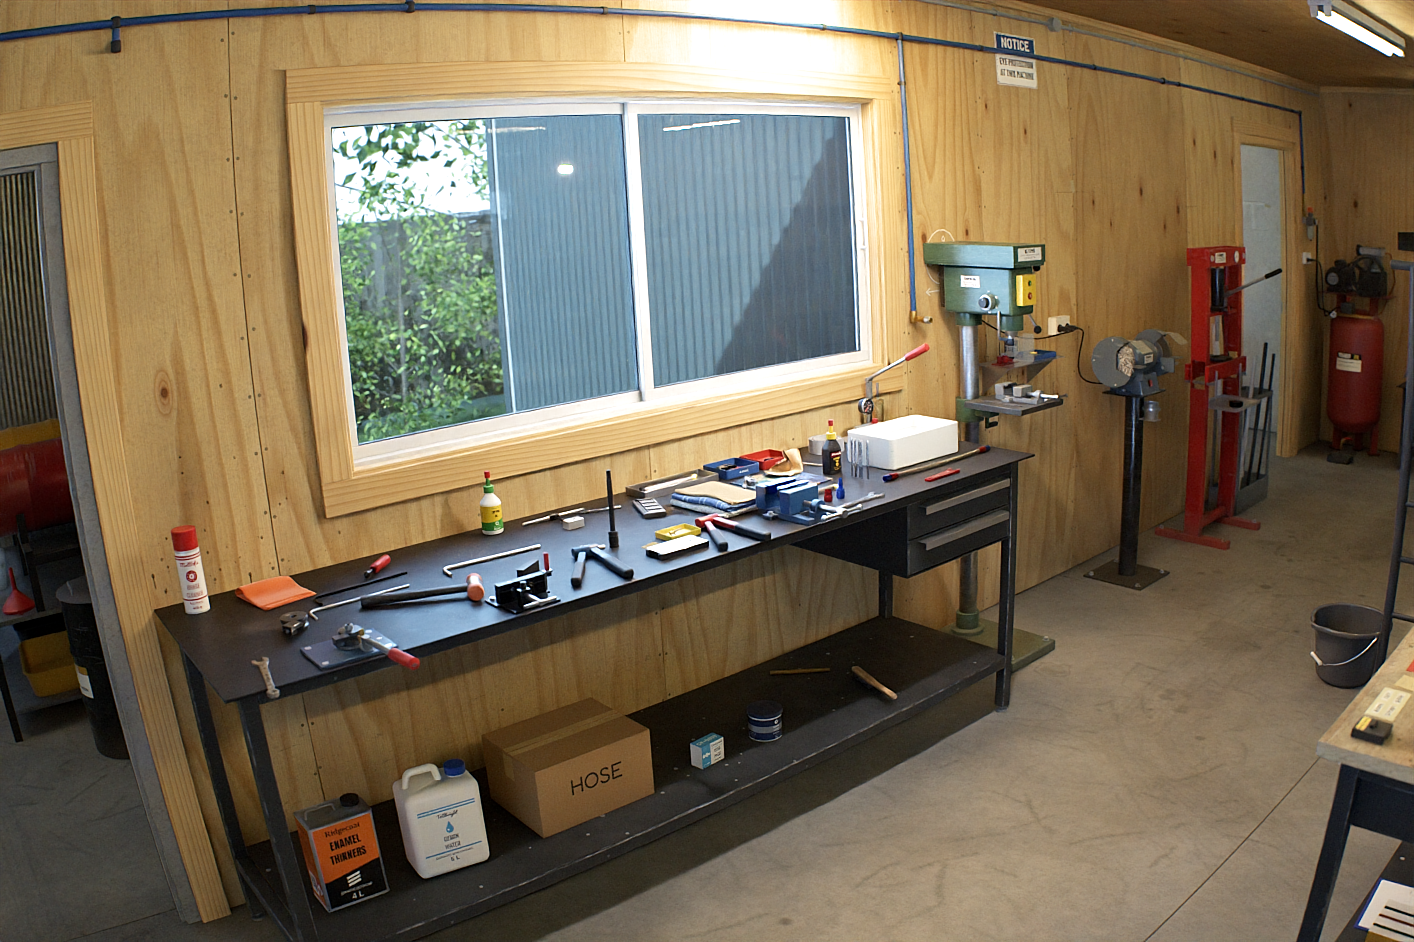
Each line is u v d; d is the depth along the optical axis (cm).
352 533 288.2
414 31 274.0
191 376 253.9
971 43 412.4
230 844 267.7
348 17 261.7
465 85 284.5
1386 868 219.1
